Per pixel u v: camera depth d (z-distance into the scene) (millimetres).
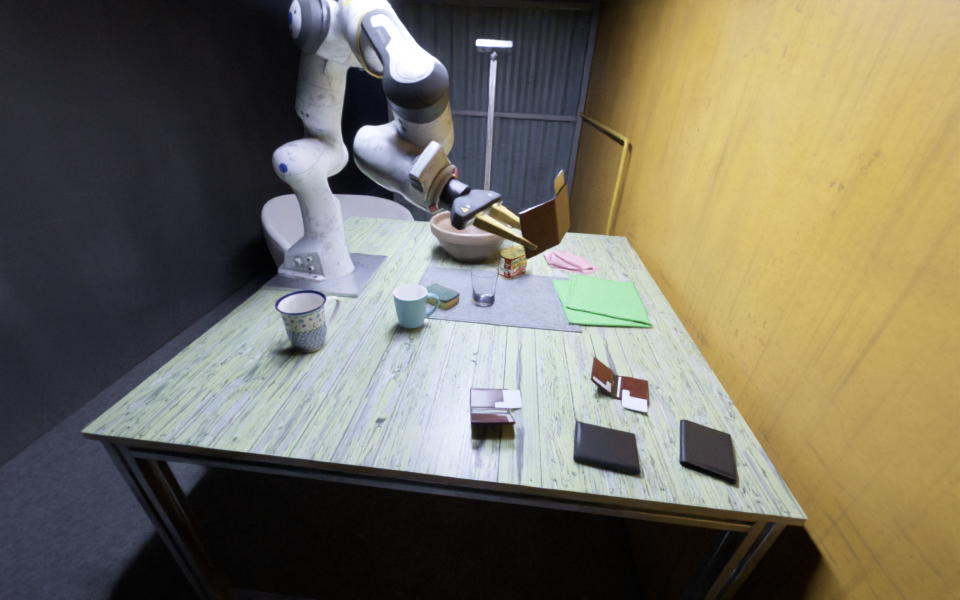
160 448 696
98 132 1825
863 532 554
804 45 753
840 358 615
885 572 519
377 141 641
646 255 1504
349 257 1236
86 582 1239
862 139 609
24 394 1625
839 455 602
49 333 1696
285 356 882
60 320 1734
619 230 1899
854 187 616
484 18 3002
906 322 520
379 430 711
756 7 922
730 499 621
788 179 765
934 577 463
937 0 516
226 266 2738
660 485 638
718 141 1042
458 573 1307
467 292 1171
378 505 1500
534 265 1373
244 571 1285
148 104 2059
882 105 581
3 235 1513
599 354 939
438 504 1514
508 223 649
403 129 644
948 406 464
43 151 1618
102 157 1852
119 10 1872
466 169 3563
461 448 684
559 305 1127
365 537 1395
